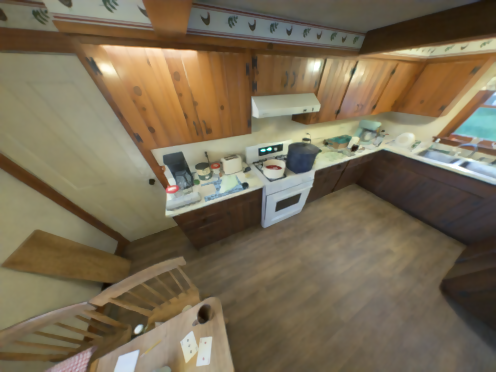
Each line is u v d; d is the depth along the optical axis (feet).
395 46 3.386
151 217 5.767
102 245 4.982
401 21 3.190
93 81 2.932
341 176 7.178
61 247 3.597
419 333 3.809
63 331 3.250
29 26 2.286
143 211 5.422
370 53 3.921
